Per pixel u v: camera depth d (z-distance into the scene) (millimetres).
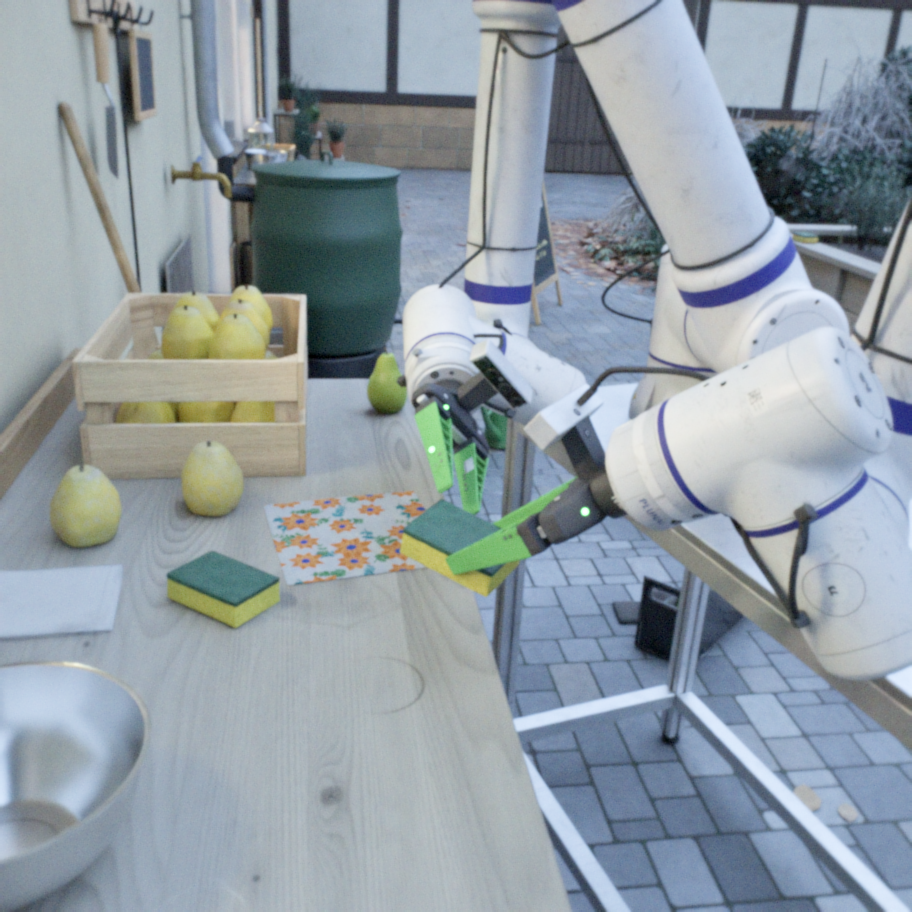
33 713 734
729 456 668
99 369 1211
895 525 681
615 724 2109
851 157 6425
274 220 3273
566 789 1906
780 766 2001
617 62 1056
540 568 2759
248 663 895
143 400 1235
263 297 1593
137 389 1228
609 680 2258
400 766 771
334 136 10527
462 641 945
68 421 1468
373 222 3301
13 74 1390
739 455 663
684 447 687
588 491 771
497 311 1291
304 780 751
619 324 5572
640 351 5031
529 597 2603
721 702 2197
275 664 895
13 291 1376
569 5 1042
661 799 1894
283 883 656
